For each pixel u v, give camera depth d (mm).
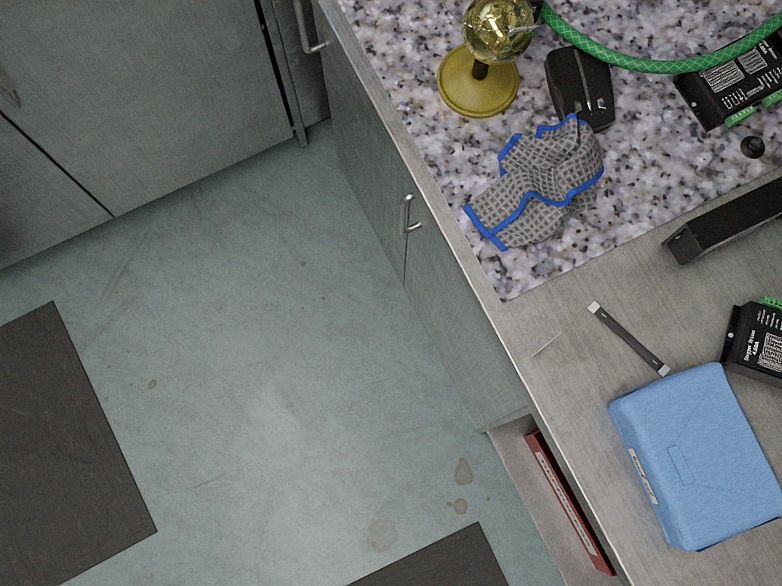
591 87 877
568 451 815
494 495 1676
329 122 1880
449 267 1066
